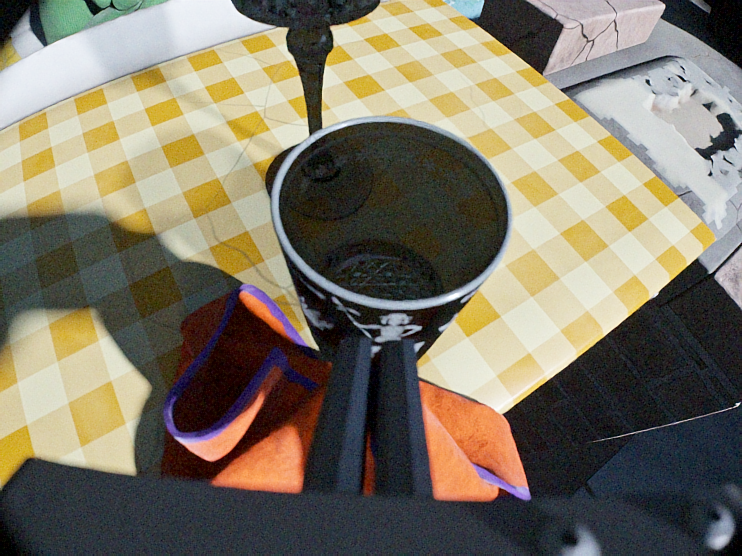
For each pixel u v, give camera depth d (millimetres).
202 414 161
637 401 449
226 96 290
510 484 164
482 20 436
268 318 205
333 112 288
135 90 289
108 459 170
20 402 177
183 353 192
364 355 94
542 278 233
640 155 350
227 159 259
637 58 459
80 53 258
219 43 318
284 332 203
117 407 182
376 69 316
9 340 191
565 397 579
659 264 245
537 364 208
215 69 305
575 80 416
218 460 144
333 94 297
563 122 303
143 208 237
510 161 277
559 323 220
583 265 240
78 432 174
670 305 356
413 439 65
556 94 321
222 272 220
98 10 300
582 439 585
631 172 283
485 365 205
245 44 324
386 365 90
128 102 282
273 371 140
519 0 382
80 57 260
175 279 216
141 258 220
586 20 368
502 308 222
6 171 245
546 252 242
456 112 298
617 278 237
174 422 136
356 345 99
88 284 210
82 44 254
